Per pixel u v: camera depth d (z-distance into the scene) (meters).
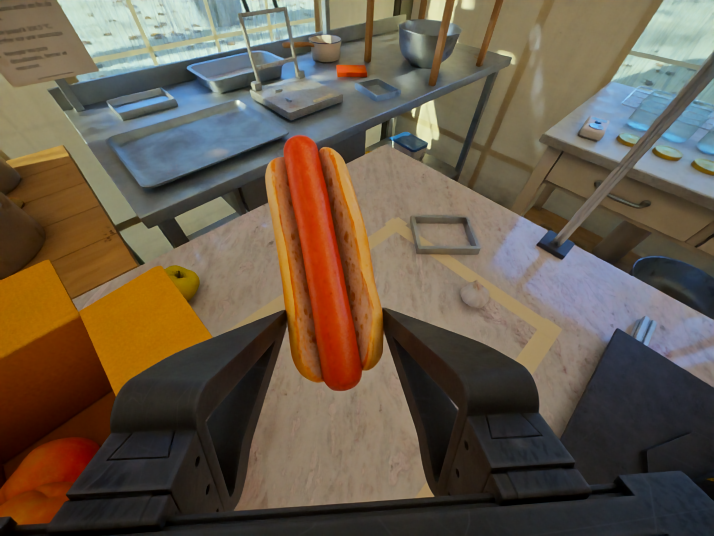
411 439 0.392
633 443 0.372
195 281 0.504
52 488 0.265
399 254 0.604
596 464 0.357
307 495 0.351
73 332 0.322
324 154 0.147
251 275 0.559
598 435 0.377
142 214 0.584
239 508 0.342
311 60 1.210
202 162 0.706
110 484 0.054
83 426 0.385
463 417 0.070
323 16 1.226
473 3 1.443
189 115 0.834
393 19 1.510
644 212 0.808
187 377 0.070
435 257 0.601
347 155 0.954
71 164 0.842
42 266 0.340
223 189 0.672
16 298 0.316
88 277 0.590
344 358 0.121
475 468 0.065
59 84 0.803
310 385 0.433
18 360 0.297
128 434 0.063
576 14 1.207
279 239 0.141
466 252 0.603
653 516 0.052
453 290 0.549
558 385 0.442
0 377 0.294
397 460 0.376
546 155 0.907
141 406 0.063
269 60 1.106
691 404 0.404
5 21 0.682
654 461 0.353
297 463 0.371
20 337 0.295
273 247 0.607
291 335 0.130
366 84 1.035
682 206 0.744
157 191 0.632
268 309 0.513
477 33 1.498
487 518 0.052
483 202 0.721
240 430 0.094
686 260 1.378
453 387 0.074
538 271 0.584
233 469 0.088
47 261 0.344
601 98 1.033
